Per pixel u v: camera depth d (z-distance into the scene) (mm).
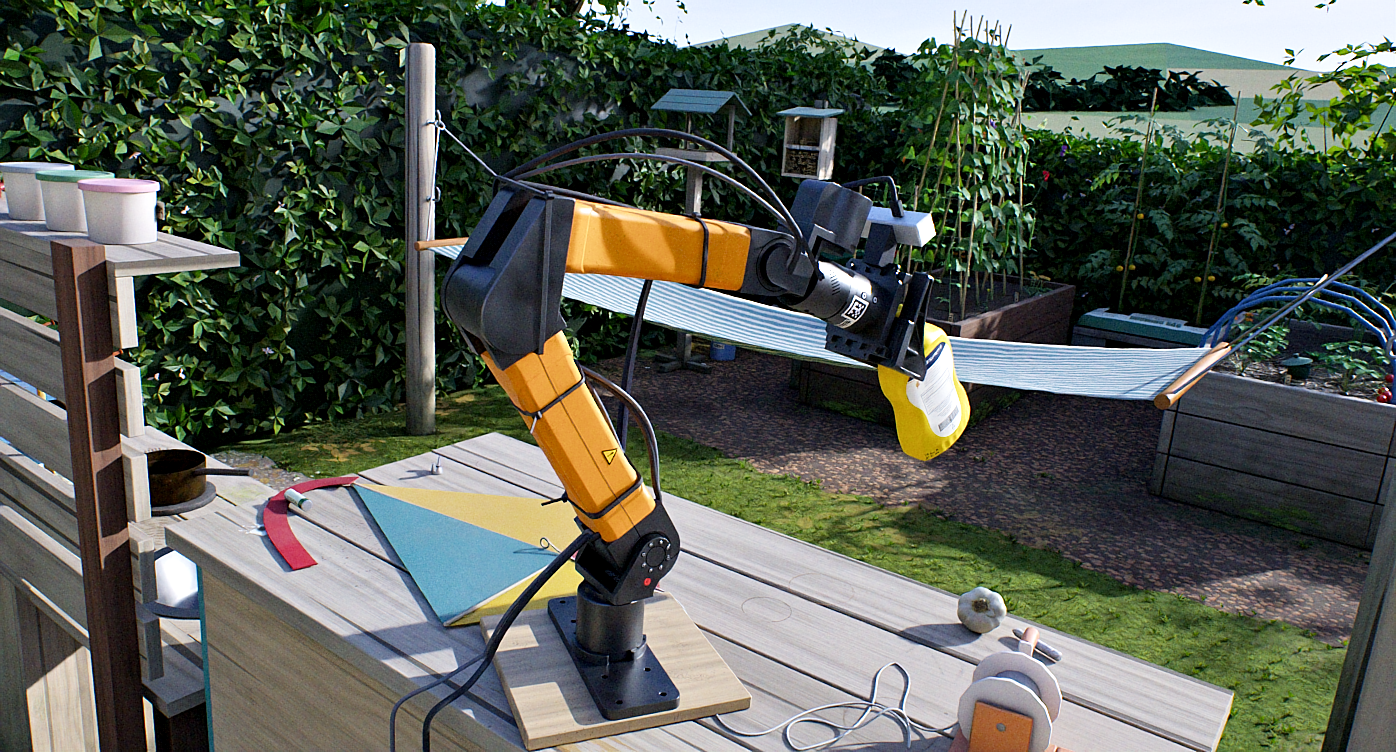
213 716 1179
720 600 1055
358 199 4120
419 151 3861
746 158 6380
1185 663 2716
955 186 4886
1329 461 3602
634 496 848
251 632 1083
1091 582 3179
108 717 1241
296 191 3935
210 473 1819
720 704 849
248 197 3778
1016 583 3140
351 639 930
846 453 4273
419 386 4090
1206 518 3787
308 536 1138
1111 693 923
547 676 868
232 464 3682
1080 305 6337
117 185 1192
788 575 1123
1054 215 6342
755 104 6368
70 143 3242
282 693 1061
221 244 3724
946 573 3181
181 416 3700
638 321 928
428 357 4082
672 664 901
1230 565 3374
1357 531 3582
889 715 867
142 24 3594
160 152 3422
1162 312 6045
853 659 955
